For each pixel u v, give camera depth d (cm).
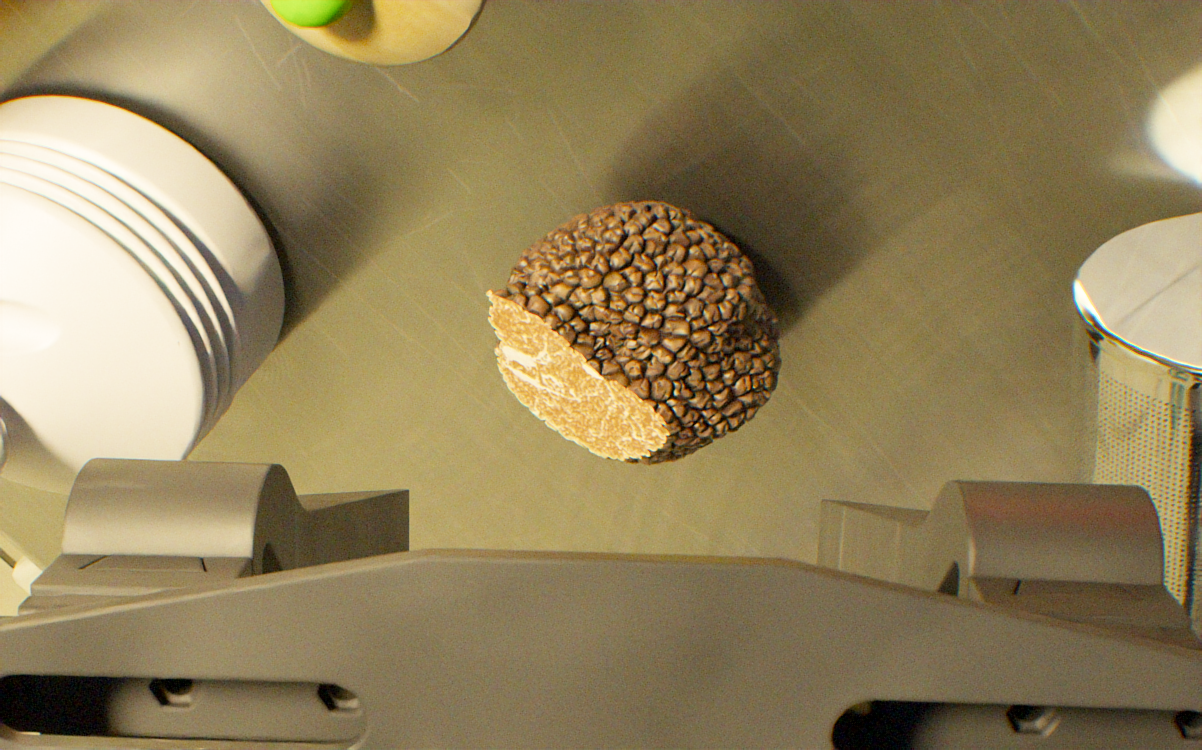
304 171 48.9
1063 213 41.3
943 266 43.5
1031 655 17.3
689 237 43.1
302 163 48.7
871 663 17.5
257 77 47.3
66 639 18.2
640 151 44.5
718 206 44.8
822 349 46.5
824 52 40.8
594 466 52.2
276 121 48.1
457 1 37.4
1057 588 20.6
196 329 48.3
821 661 17.5
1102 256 38.5
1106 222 41.0
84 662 18.3
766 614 17.4
